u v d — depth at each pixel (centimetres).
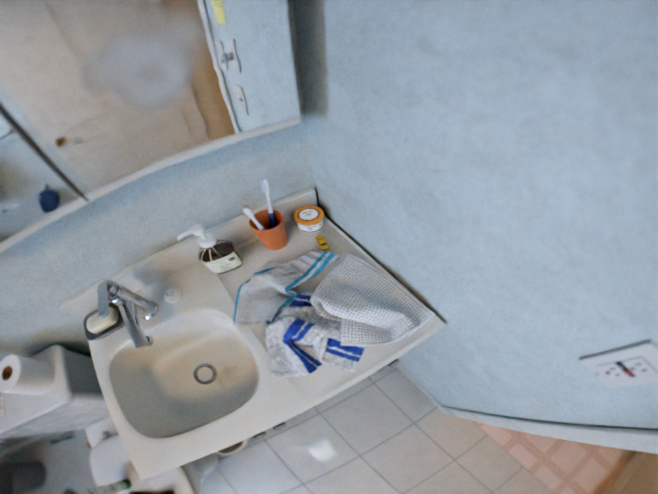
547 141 17.4
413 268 49.8
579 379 27.1
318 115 42.7
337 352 44.9
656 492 44.3
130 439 31.1
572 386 28.8
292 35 30.9
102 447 50.7
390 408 103.4
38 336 41.3
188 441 32.9
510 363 39.9
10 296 31.1
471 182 27.0
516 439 88.5
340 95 34.4
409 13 17.2
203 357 56.1
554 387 32.4
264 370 43.4
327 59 30.6
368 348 46.7
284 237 59.2
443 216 34.4
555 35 10.9
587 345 24.0
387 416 100.9
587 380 25.8
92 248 39.5
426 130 27.2
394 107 28.4
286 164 54.3
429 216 36.8
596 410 25.8
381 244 54.8
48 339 44.2
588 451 77.5
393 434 95.0
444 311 49.6
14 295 31.7
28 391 32.0
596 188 16.2
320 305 48.8
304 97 42.2
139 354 48.8
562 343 27.5
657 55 7.2
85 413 47.9
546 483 70.5
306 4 24.5
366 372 43.7
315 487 77.3
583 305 22.6
